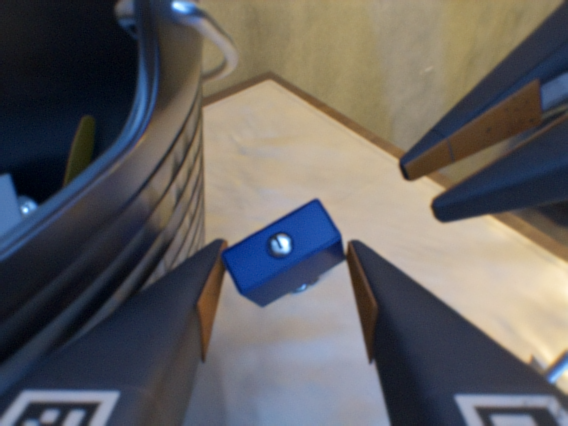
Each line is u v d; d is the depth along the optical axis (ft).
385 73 2.498
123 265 0.386
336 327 1.009
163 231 0.448
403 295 0.379
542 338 0.966
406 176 0.524
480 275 1.093
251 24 1.744
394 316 0.347
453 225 1.215
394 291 0.387
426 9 2.395
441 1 2.438
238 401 0.901
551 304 1.025
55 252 0.288
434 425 0.241
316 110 1.671
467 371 0.273
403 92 2.732
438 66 2.814
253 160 1.468
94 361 0.283
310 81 2.148
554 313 1.008
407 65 2.590
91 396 0.250
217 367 0.955
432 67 2.776
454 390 0.256
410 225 1.223
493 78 0.507
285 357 0.964
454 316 0.343
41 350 0.332
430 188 1.329
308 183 1.371
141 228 0.388
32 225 0.269
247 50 1.805
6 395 0.256
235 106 1.722
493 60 3.252
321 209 0.466
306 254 0.452
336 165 1.427
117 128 0.993
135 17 0.318
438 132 0.507
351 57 2.235
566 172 0.396
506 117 0.494
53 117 1.035
